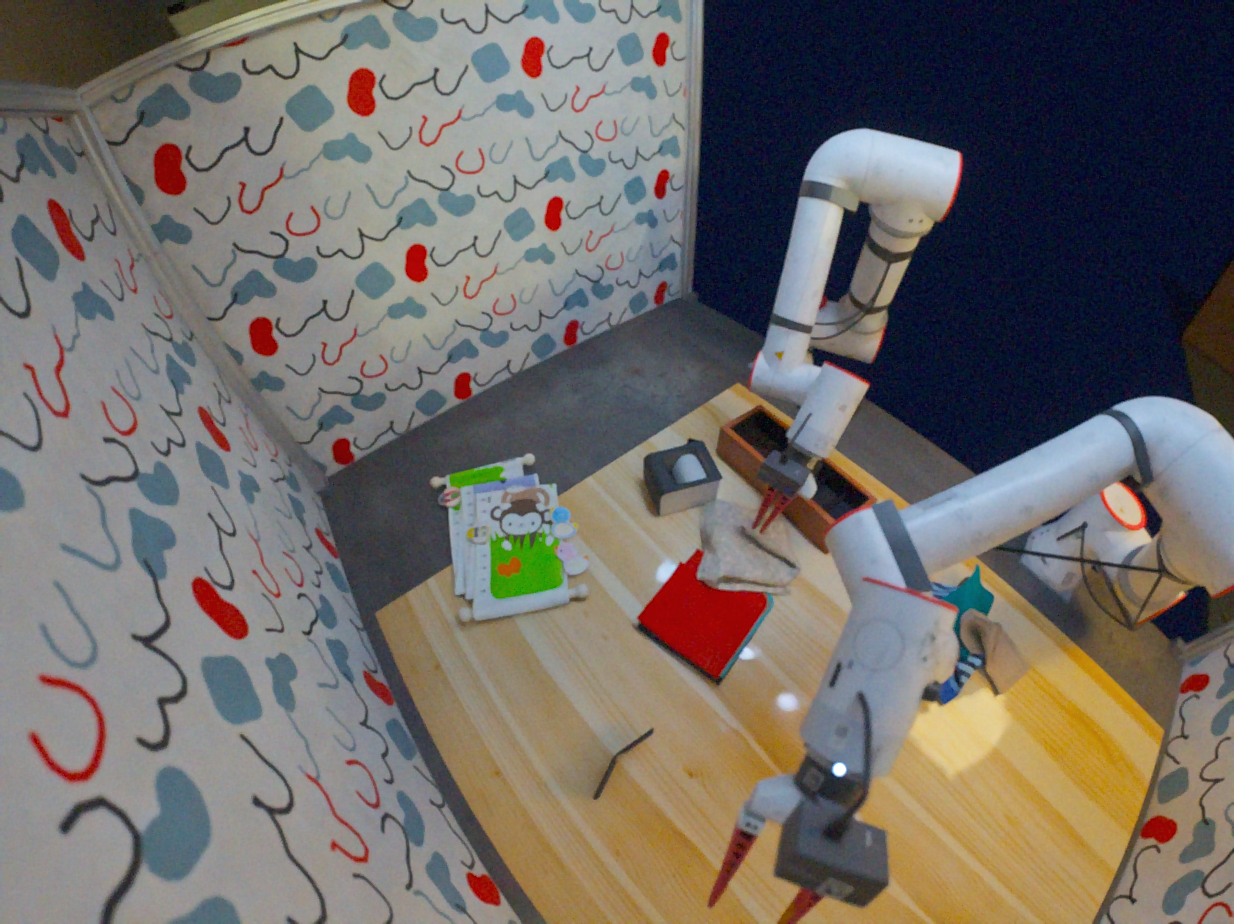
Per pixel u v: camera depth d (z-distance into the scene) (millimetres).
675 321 1265
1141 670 503
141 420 327
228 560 393
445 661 664
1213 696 356
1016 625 619
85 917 60
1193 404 2196
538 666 658
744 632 657
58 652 133
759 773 536
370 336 818
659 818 507
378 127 582
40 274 200
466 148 701
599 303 1169
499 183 788
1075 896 309
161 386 395
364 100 537
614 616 708
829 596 703
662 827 498
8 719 82
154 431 347
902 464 878
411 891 301
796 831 205
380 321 814
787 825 225
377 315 802
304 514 732
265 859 189
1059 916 299
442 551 802
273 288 633
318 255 654
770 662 640
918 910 372
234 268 565
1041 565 654
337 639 565
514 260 927
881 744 244
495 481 879
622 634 687
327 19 415
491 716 607
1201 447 230
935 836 436
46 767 90
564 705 617
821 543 752
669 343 1193
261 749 269
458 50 568
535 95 704
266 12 342
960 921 345
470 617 696
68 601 157
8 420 146
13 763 73
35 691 105
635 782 541
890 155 502
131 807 124
